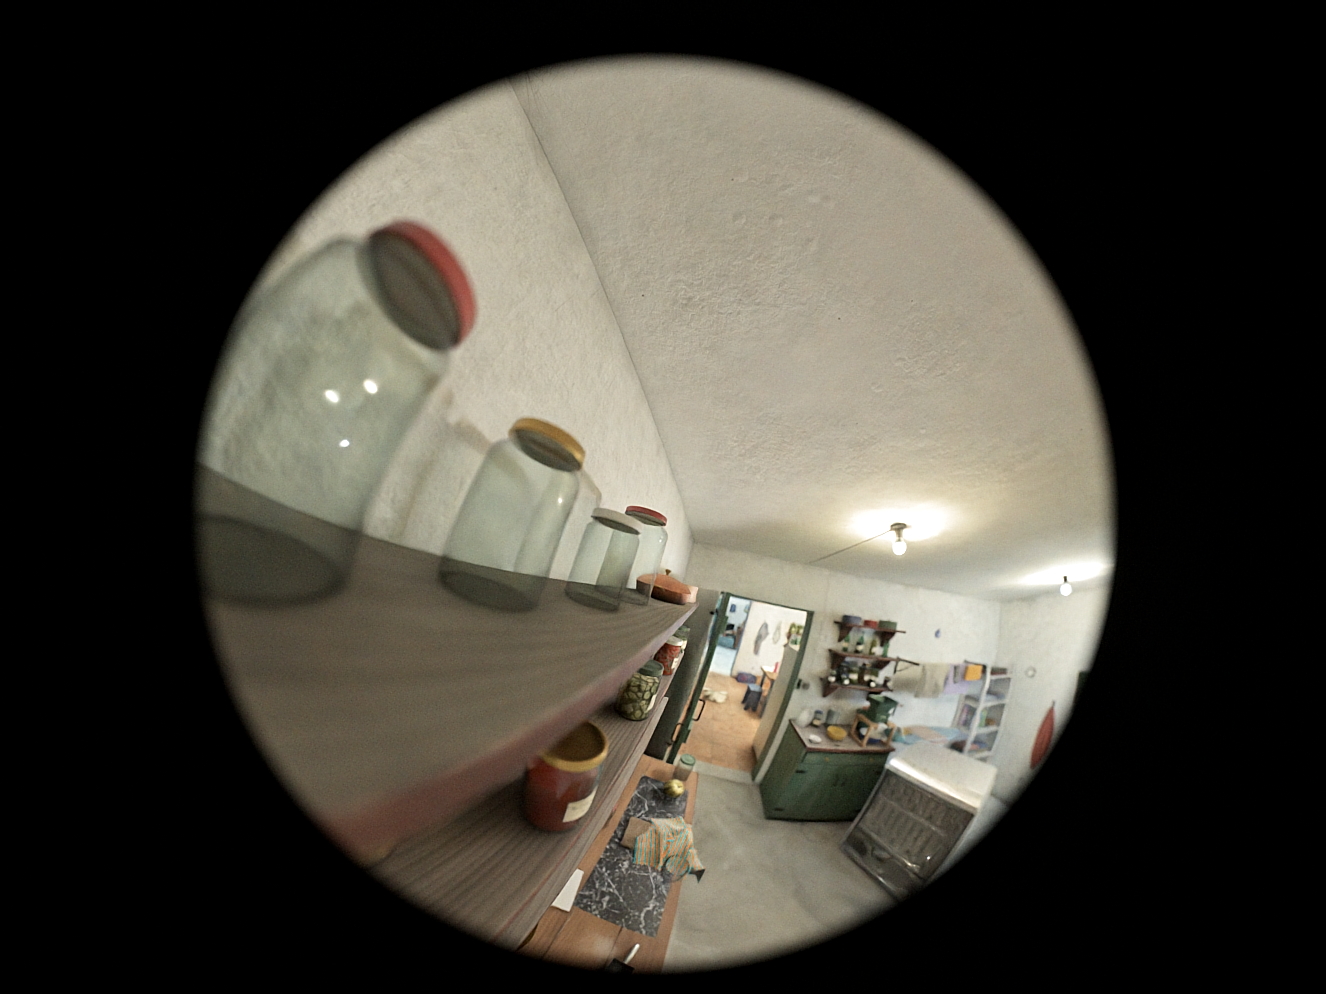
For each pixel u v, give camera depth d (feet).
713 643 3.631
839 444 1.762
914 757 1.644
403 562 0.404
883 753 2.522
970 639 3.338
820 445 1.891
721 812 3.093
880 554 3.751
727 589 6.950
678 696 6.046
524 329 0.767
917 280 0.381
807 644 5.683
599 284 1.061
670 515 3.971
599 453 1.626
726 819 2.833
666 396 2.019
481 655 0.257
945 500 1.554
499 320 0.642
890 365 0.889
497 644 0.313
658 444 2.728
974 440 0.826
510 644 0.336
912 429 1.178
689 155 0.289
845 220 0.346
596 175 0.406
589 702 0.302
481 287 0.503
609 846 1.013
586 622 0.673
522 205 0.400
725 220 0.573
